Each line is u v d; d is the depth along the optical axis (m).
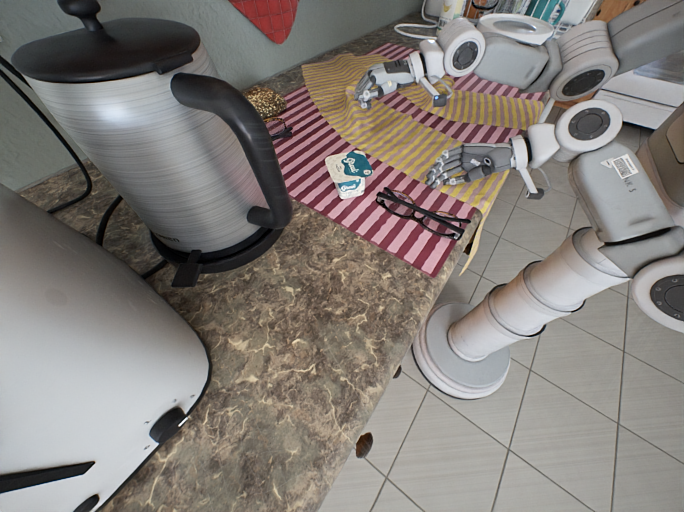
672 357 1.140
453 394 0.980
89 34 0.186
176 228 0.269
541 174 1.879
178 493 0.206
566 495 0.869
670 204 0.305
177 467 0.216
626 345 1.166
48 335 0.119
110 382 0.148
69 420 0.135
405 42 0.845
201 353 0.242
